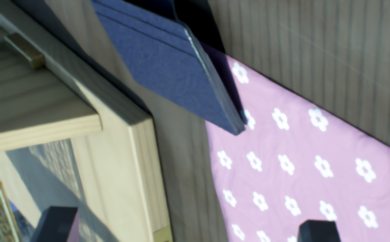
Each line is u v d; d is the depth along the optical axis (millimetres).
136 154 570
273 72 418
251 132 464
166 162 580
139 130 559
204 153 525
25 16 658
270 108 436
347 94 378
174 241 639
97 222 710
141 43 484
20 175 847
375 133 375
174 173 577
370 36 347
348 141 393
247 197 502
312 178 434
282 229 486
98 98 577
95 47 585
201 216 575
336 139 400
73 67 605
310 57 387
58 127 584
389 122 363
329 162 414
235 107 465
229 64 448
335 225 252
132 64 524
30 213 890
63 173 722
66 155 691
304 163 434
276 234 494
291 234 480
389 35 337
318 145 415
